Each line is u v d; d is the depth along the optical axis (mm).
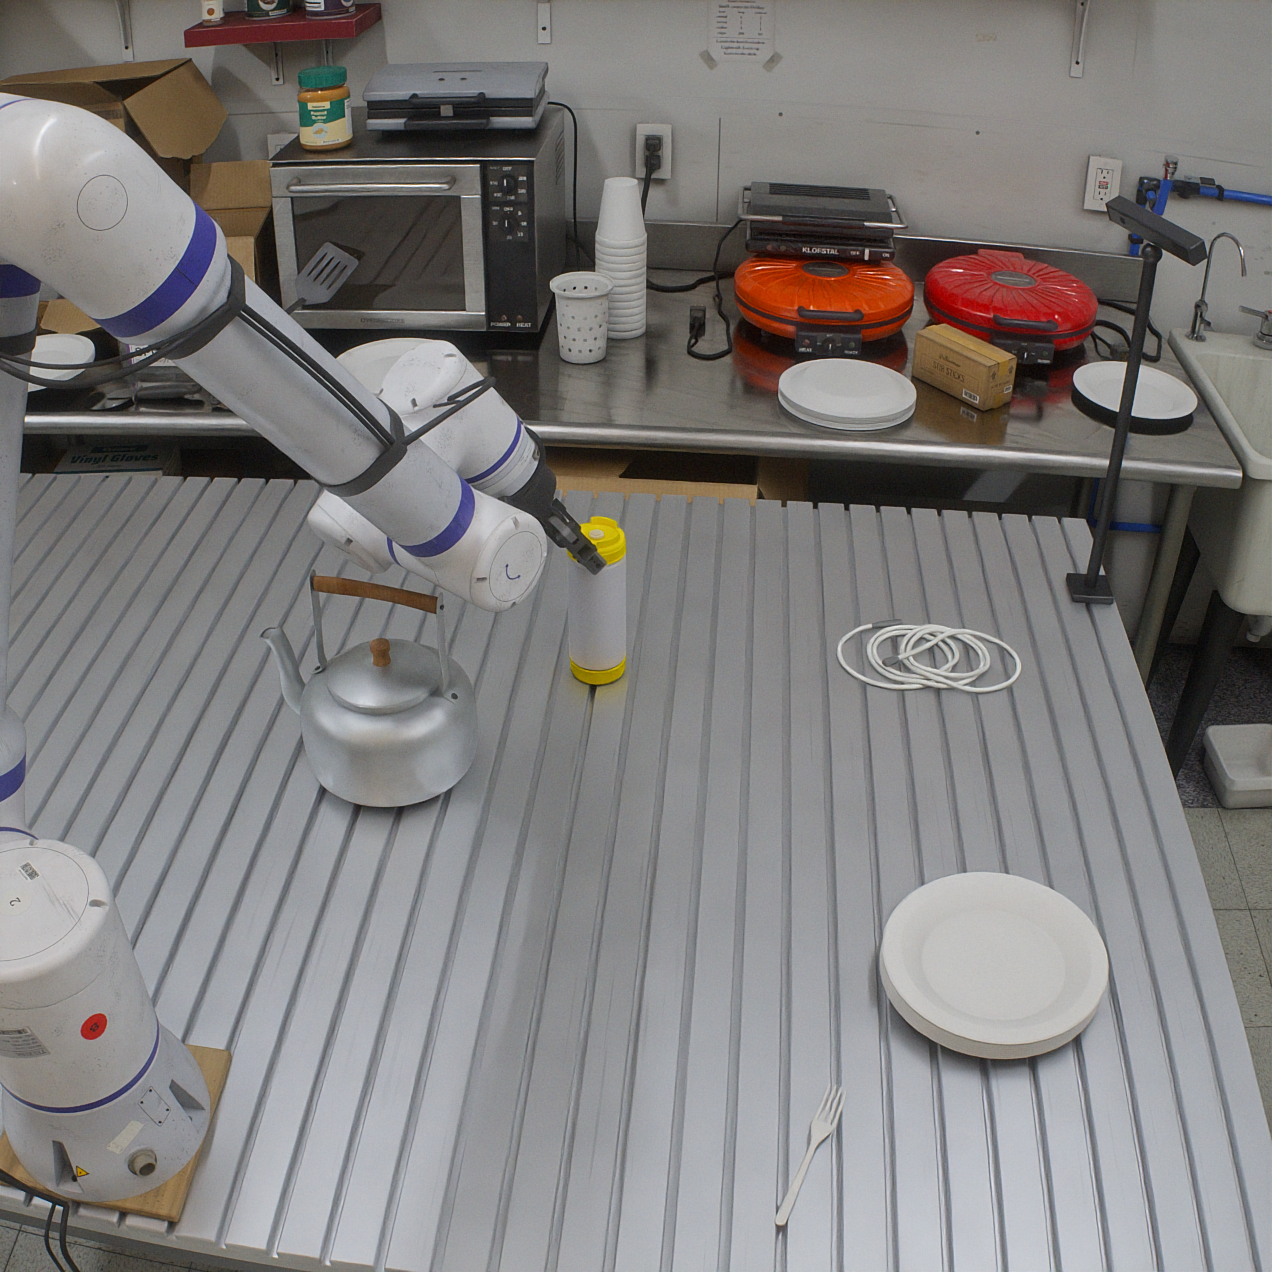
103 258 852
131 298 889
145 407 2249
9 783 1085
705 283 2710
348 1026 1267
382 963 1336
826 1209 1108
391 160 2277
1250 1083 1196
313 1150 1146
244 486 2119
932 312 2500
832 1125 1179
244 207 2562
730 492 2245
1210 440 2205
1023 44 2496
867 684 1722
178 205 891
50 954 944
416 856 1462
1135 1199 1098
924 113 2600
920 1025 1247
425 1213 1098
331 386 1074
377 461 1139
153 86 2378
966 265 2558
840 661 1753
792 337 2432
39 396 2297
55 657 1742
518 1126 1193
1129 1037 1254
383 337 2477
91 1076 1009
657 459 2639
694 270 2770
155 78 2575
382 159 2264
